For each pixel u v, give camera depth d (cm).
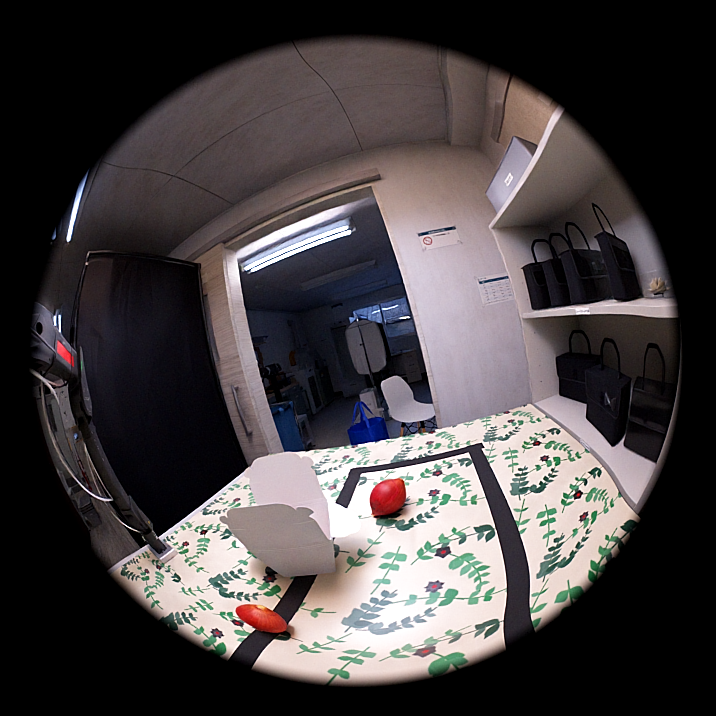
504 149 76.7
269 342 514.5
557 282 55.6
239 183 120.6
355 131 98.7
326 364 641.3
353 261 368.8
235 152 87.3
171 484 85.9
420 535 35.6
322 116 78.5
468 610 12.7
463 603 15.2
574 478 28.3
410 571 27.1
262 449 153.1
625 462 15.3
